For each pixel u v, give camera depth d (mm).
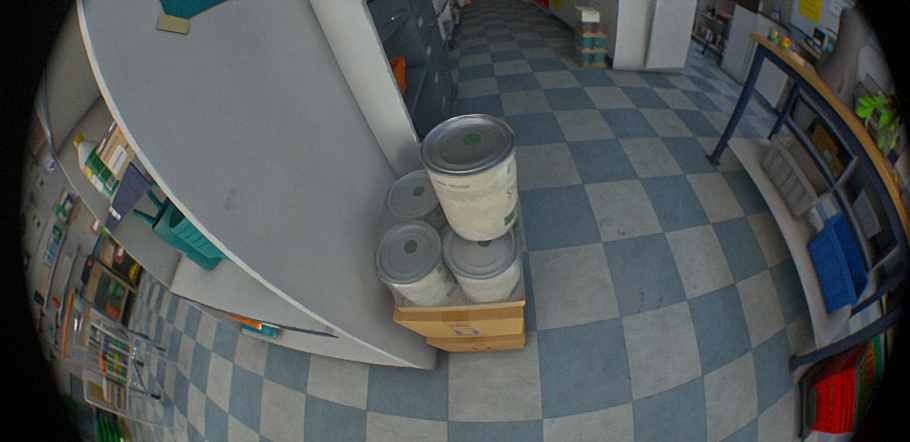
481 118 301
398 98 472
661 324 672
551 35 2304
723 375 474
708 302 649
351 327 376
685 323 642
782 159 542
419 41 922
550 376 677
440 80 1256
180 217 262
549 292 842
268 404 697
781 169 560
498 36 2469
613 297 776
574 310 785
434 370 754
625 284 791
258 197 231
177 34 90
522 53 2050
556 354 714
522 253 949
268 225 243
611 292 788
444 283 394
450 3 2704
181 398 645
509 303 403
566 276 862
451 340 589
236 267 453
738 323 552
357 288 418
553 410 609
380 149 571
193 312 1045
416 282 338
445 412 663
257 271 217
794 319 409
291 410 686
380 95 463
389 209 427
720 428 359
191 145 140
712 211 845
